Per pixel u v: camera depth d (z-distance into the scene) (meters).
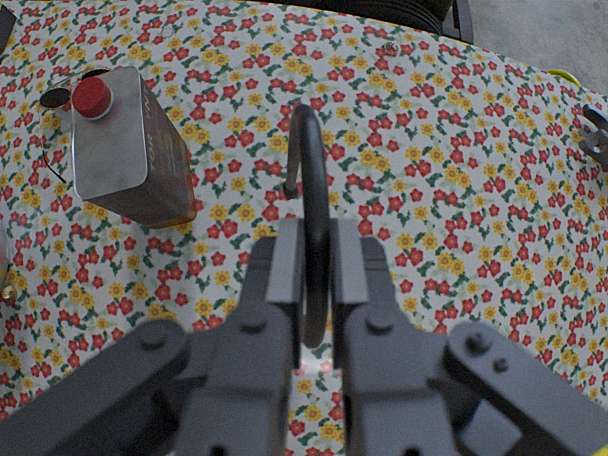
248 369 0.064
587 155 0.522
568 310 0.487
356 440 0.055
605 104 0.539
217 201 0.477
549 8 1.461
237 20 0.511
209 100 0.493
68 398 0.055
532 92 0.528
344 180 0.490
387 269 0.096
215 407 0.052
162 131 0.358
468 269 0.485
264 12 0.515
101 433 0.055
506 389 0.057
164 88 0.492
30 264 0.451
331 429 0.450
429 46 0.524
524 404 0.054
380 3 0.908
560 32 1.445
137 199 0.320
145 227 0.468
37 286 0.448
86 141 0.286
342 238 0.100
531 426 0.052
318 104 0.501
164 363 0.064
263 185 0.483
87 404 0.055
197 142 0.485
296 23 0.515
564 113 0.528
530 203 0.503
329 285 0.114
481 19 1.412
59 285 0.451
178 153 0.421
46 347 0.439
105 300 0.453
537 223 0.500
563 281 0.492
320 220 0.104
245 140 0.489
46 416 0.052
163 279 0.461
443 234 0.489
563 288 0.491
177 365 0.067
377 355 0.066
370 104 0.505
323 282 0.111
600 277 0.497
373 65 0.513
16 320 0.440
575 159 0.519
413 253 0.483
